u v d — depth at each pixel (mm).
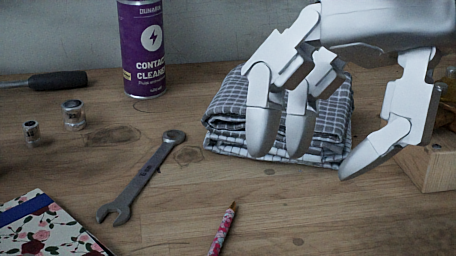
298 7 902
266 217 544
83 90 803
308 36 307
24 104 761
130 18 718
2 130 694
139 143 669
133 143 669
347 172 318
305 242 511
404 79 299
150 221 536
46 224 508
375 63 341
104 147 660
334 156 613
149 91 774
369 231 526
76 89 806
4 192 575
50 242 485
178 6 864
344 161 321
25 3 817
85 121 700
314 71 361
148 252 496
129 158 638
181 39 893
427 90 292
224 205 560
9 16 822
